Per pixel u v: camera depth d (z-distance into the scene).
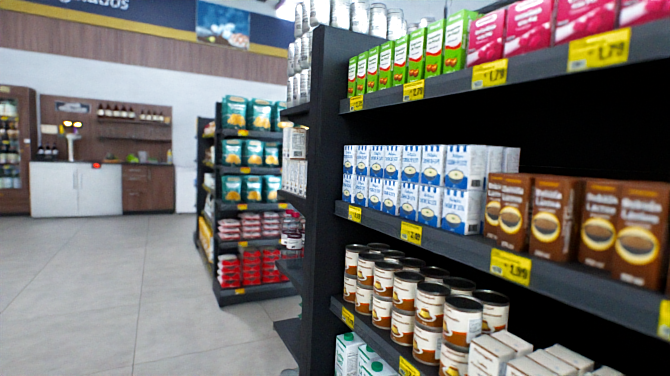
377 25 1.220
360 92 0.976
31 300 2.710
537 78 0.501
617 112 0.768
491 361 0.594
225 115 2.687
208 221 3.715
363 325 0.934
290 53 1.315
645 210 0.410
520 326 0.955
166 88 6.717
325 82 1.032
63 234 4.689
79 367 1.929
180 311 2.643
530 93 0.711
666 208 0.394
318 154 1.051
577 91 0.671
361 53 0.973
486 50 0.608
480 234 0.671
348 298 1.061
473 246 0.609
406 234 0.769
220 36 6.995
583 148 0.830
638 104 0.735
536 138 0.932
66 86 6.034
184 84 6.849
